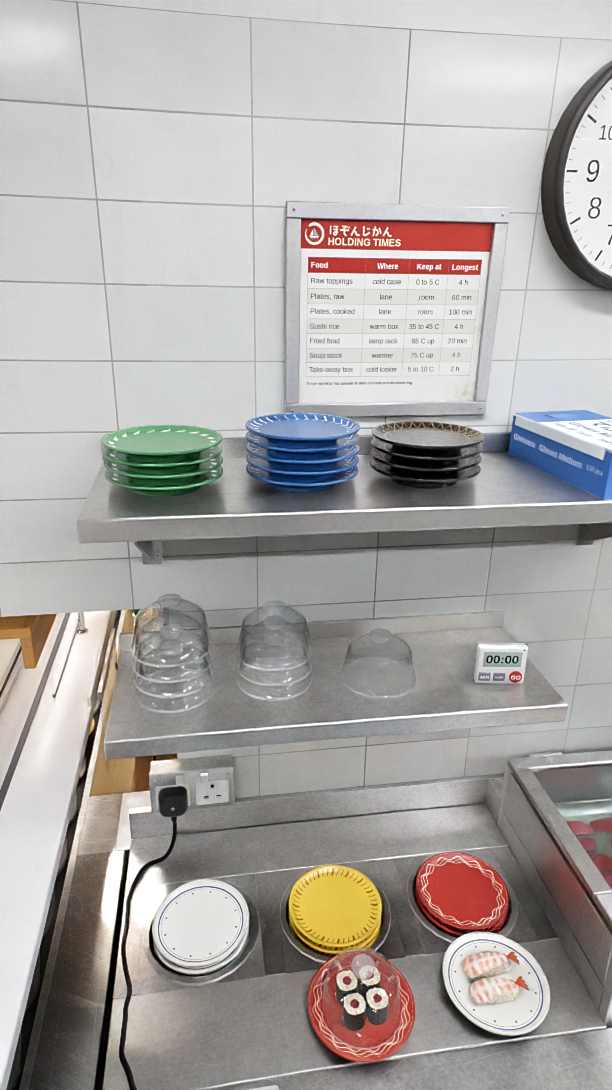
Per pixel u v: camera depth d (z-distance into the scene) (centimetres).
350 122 91.0
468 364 104.8
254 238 94.3
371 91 90.1
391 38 88.4
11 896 94.9
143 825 126.3
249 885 118.3
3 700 134.0
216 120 88.6
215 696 101.7
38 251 90.9
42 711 132.8
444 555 116.9
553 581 122.2
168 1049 94.4
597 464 88.7
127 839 131.6
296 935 111.0
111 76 85.4
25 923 91.2
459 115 92.7
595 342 107.1
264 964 105.4
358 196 94.4
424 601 119.7
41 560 106.4
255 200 92.6
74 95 85.5
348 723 96.9
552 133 95.3
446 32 89.1
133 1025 97.2
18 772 117.2
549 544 119.3
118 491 87.9
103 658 151.4
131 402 99.7
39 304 93.2
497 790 132.1
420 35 88.8
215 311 96.9
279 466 88.6
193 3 84.0
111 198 90.0
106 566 108.3
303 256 95.6
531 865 118.8
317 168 92.4
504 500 87.4
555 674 129.9
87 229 90.9
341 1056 93.9
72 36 83.4
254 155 90.7
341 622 117.5
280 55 87.2
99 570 108.4
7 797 111.9
